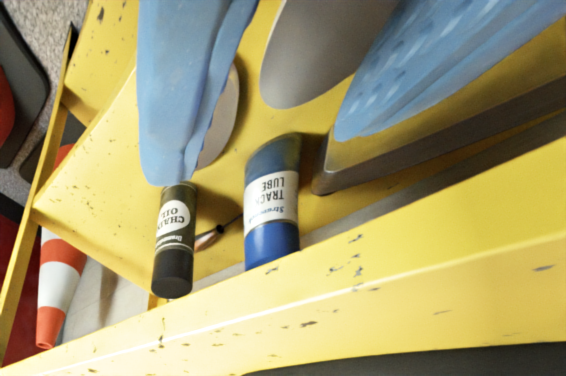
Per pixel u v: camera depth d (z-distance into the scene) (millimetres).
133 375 288
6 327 602
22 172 1154
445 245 118
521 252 113
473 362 159
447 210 122
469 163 517
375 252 128
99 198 599
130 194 579
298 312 147
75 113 825
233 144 470
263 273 160
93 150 509
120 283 1106
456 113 405
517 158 121
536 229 112
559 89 399
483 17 68
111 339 252
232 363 221
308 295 139
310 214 565
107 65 736
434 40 72
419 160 423
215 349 203
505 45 73
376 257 127
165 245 493
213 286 185
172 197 524
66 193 600
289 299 145
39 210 653
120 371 283
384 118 79
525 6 68
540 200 114
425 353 167
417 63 74
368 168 421
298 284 144
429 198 126
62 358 313
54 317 905
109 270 1203
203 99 58
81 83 768
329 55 393
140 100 60
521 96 396
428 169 517
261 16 383
